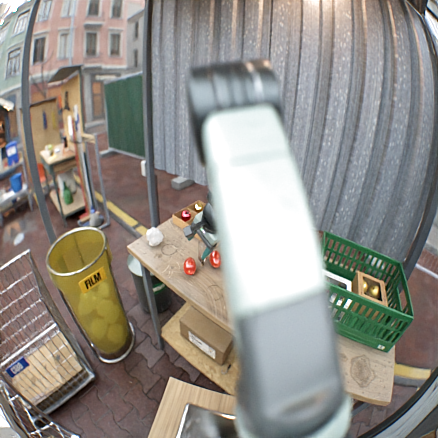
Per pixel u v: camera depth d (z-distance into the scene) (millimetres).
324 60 650
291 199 136
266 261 124
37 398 577
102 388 963
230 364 1068
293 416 85
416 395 178
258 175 143
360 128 648
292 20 654
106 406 869
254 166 145
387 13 351
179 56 1068
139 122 4110
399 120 522
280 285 119
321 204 862
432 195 472
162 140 1400
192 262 760
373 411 722
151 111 1357
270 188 139
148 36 1099
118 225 2557
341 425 85
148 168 1516
